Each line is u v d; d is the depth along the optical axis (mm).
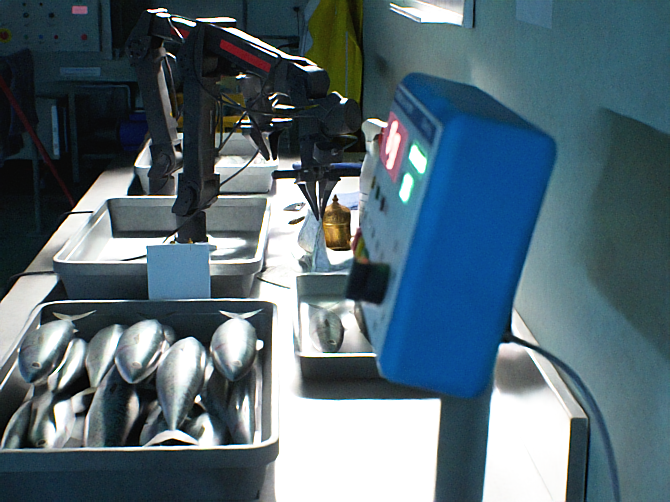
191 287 1952
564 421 1240
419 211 691
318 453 1417
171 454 1244
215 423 1420
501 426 1499
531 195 680
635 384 1071
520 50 1560
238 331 1553
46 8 7064
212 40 2238
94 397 1478
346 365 1654
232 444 1405
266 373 1601
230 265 1997
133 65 2692
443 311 695
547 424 1318
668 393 981
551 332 1398
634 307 1072
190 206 2340
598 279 1191
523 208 682
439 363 702
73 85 7258
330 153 2088
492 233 684
